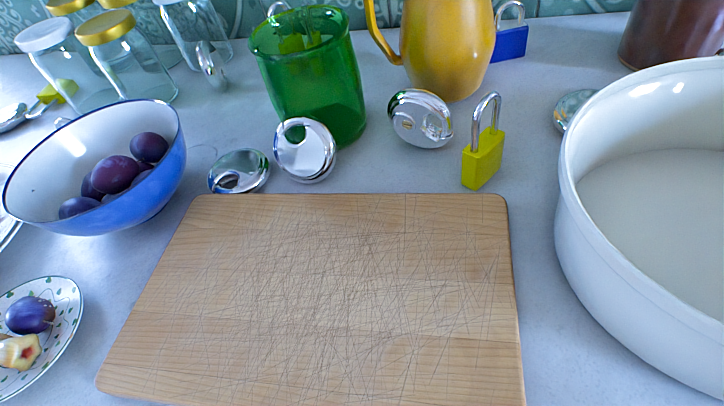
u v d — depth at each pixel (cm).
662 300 18.5
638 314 21.5
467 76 40.0
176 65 62.6
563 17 50.8
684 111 30.7
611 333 24.9
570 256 26.1
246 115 49.8
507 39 44.8
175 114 39.5
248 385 25.9
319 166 37.5
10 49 79.5
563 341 25.8
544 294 28.0
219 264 32.9
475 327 25.6
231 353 27.6
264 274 31.4
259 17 61.4
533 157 36.5
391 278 29.1
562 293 27.8
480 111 29.3
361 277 29.6
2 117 57.6
